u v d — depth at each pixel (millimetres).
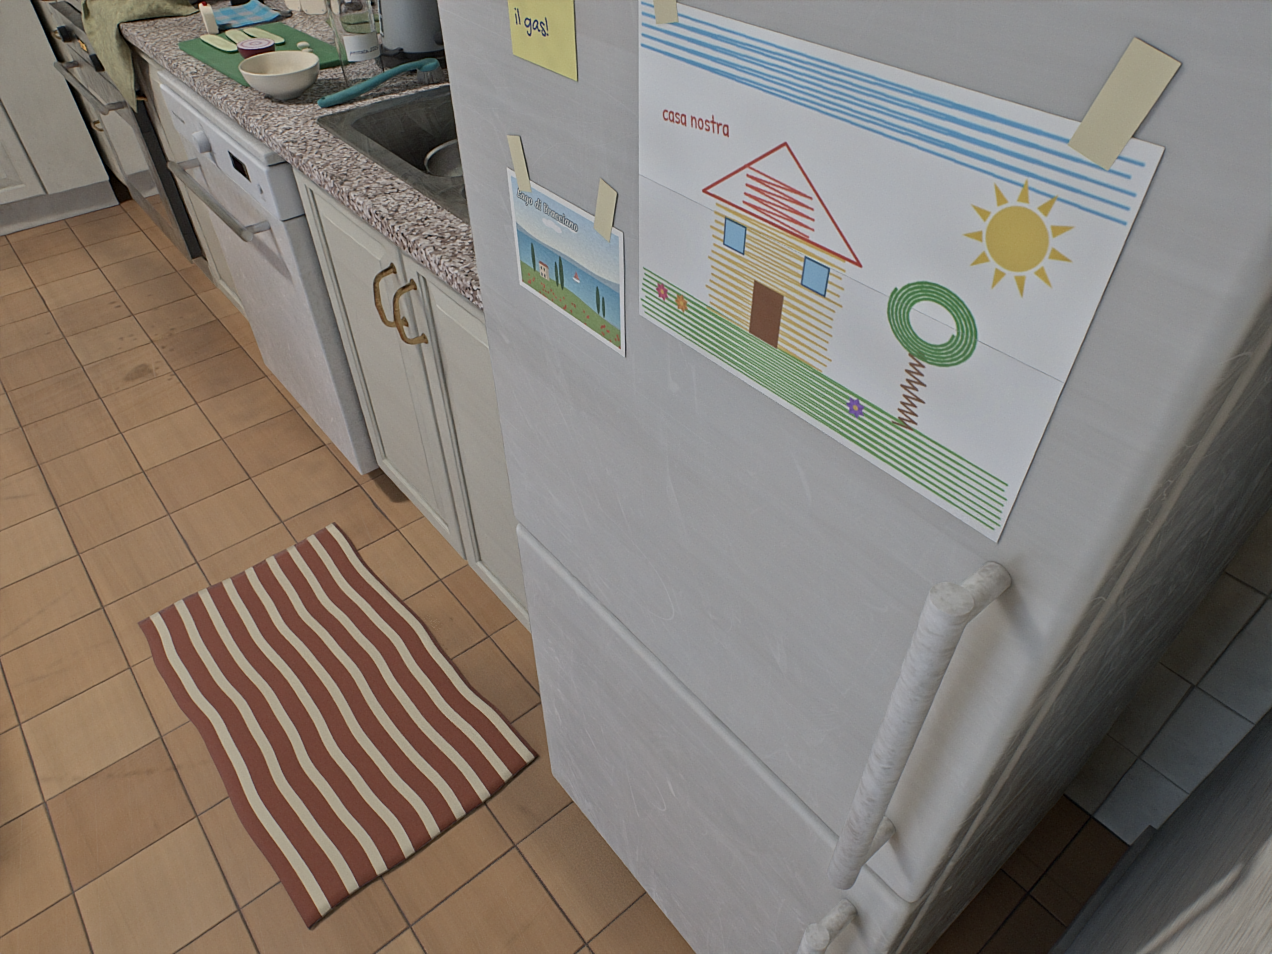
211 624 1754
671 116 493
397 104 1489
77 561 1897
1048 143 332
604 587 897
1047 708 561
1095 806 1435
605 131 550
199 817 1457
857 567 545
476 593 1823
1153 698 1244
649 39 479
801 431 529
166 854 1410
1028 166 342
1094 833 1429
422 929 1322
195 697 1622
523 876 1381
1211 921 467
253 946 1305
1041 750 692
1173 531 488
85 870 1391
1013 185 351
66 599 1816
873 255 423
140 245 3014
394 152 1521
